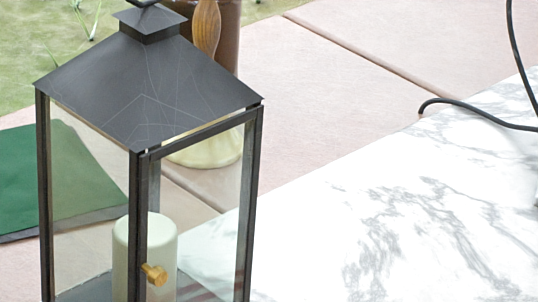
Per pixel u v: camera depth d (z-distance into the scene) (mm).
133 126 852
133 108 857
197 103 879
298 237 1120
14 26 3091
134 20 870
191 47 888
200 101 880
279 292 1055
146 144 849
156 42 874
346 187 1188
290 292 1056
